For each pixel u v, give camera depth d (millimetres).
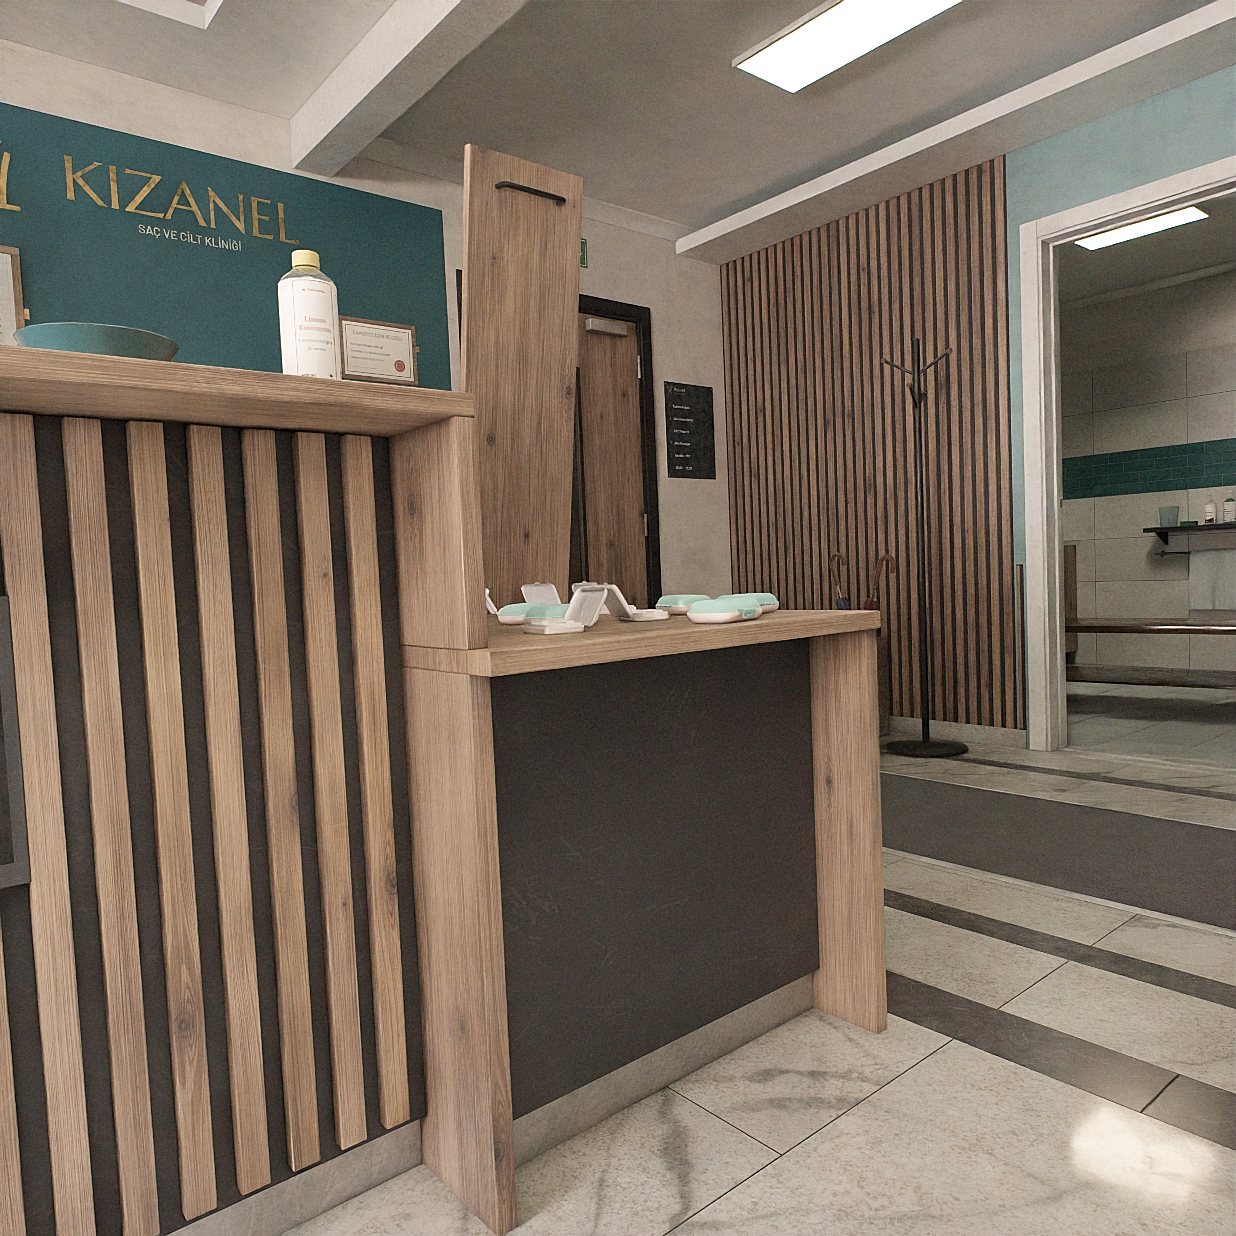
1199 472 5999
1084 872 2342
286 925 1124
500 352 2027
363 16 2875
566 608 1478
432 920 1224
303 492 1131
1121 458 6360
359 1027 1187
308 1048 1144
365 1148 1241
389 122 3188
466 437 1100
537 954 1277
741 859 1544
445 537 1127
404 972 1251
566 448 2181
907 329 4157
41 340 924
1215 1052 1494
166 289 3228
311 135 3354
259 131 3427
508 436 2073
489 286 1985
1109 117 3456
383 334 3751
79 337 922
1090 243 5227
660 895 1425
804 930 1654
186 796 1049
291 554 1144
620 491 4585
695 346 4902
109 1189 1023
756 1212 1171
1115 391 6360
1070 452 6621
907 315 4152
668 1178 1244
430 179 3883
